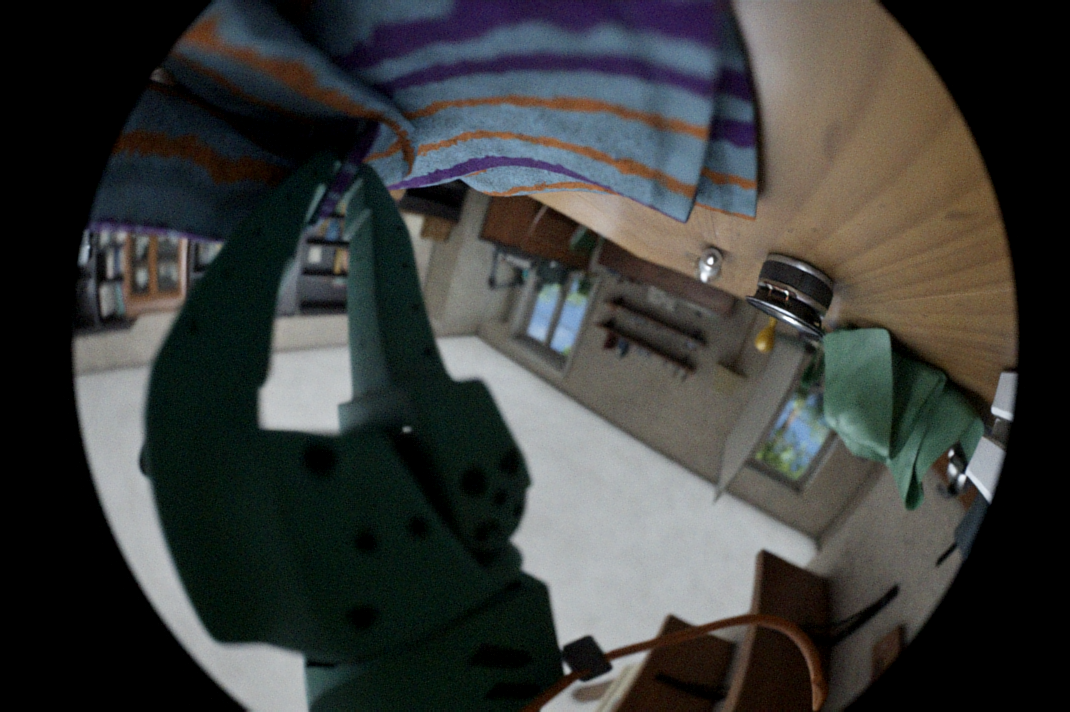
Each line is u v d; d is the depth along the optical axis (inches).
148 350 33.57
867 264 2.16
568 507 82.20
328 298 106.90
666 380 124.05
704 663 11.22
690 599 53.25
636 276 111.91
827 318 6.86
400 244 2.31
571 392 154.57
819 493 77.94
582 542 70.00
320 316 97.26
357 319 2.17
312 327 105.89
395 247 2.25
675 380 121.55
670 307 116.53
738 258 6.57
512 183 4.76
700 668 10.77
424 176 4.25
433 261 143.00
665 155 1.98
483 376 146.34
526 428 116.69
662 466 116.69
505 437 2.02
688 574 62.33
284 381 81.62
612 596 53.77
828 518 72.40
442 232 130.61
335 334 117.17
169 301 36.64
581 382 150.55
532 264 86.76
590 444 119.25
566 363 152.92
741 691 3.54
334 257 99.81
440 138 3.16
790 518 85.47
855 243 2.01
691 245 7.99
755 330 99.27
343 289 111.46
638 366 131.77
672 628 15.50
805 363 86.23
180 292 40.51
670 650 13.19
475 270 142.19
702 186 2.62
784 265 4.11
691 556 69.53
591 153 2.56
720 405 109.54
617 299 131.46
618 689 11.19
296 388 82.17
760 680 3.72
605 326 133.43
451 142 3.27
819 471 79.48
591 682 29.91
